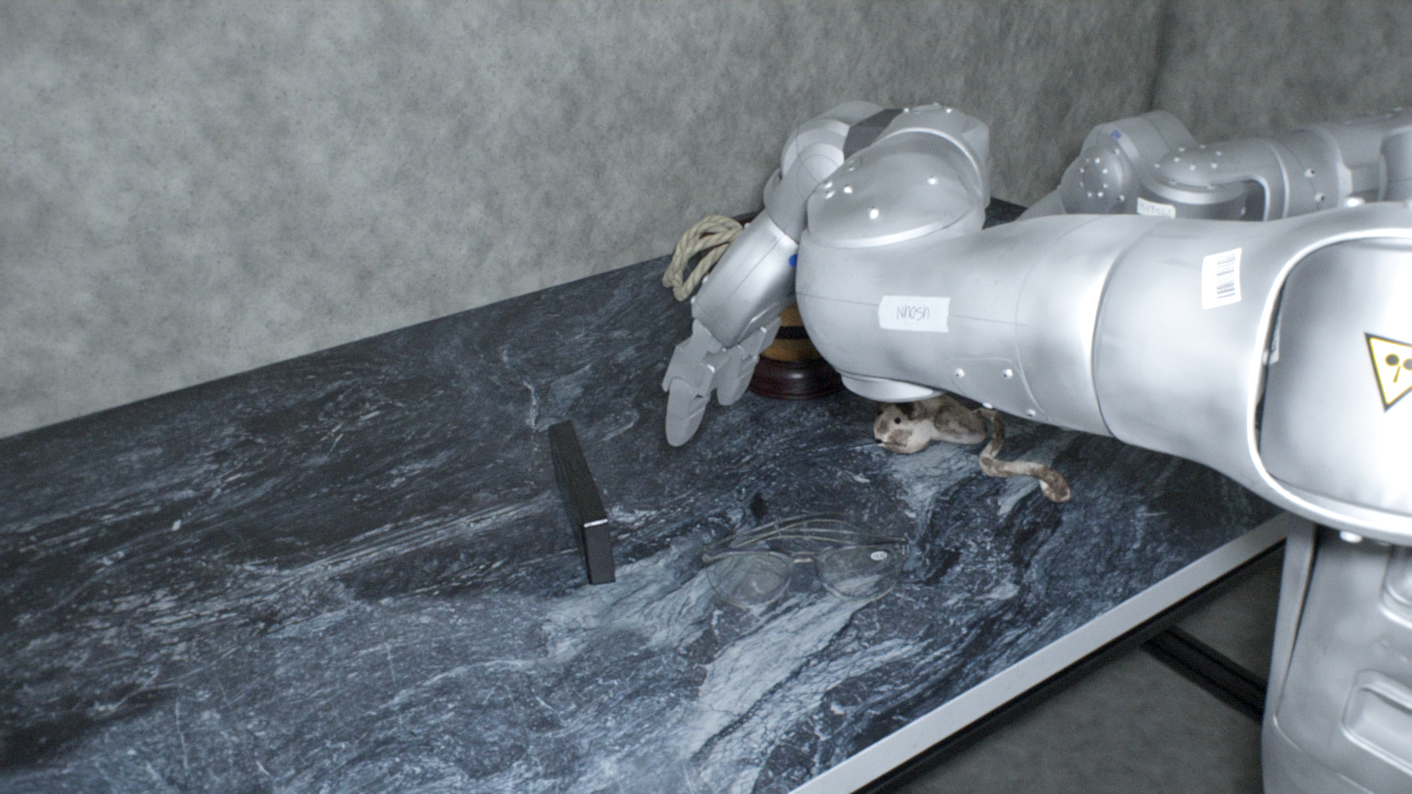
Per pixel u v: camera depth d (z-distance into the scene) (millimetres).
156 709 701
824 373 1017
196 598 805
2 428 1127
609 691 688
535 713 675
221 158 1137
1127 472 874
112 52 1050
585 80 1315
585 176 1364
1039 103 1732
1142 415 285
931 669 687
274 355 1246
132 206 1110
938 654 698
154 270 1145
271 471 967
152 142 1097
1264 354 303
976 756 1559
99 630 778
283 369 1162
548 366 1125
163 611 793
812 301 381
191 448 1016
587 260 1412
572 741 652
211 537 878
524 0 1239
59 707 708
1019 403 324
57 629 783
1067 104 1766
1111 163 599
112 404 1175
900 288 347
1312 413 253
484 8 1219
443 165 1264
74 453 1022
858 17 1487
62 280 1103
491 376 1112
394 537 860
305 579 817
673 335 1174
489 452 972
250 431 1038
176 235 1143
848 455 926
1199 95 1794
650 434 982
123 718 695
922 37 1558
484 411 1044
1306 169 560
